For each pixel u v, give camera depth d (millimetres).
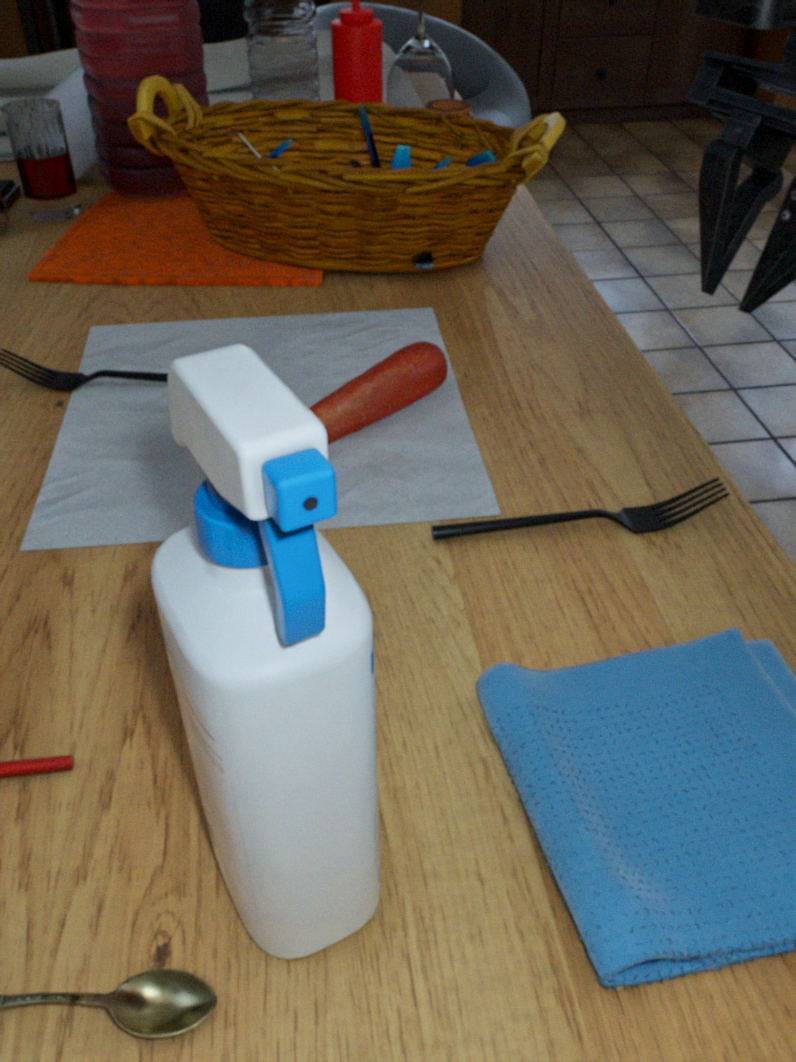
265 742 281
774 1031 352
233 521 262
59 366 743
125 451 650
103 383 721
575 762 430
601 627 517
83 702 477
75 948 378
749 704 460
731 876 389
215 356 252
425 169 785
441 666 495
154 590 297
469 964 372
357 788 319
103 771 444
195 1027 354
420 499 606
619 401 699
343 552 567
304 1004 360
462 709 472
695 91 521
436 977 368
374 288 851
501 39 3415
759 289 500
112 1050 348
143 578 549
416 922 386
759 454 1927
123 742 457
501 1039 350
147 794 434
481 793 434
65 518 592
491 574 551
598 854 383
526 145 846
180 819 424
